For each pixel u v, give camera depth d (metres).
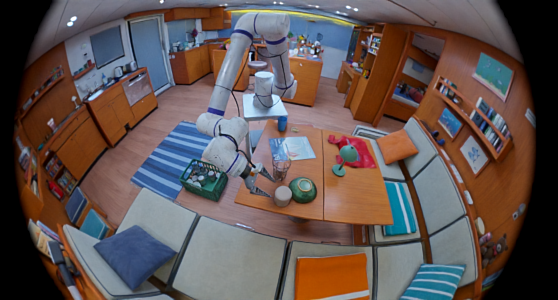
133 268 0.339
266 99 1.272
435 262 0.461
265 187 0.772
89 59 0.990
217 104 0.644
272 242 0.784
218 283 0.560
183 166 1.635
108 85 1.405
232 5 3.195
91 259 0.195
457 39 0.552
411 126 1.266
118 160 1.516
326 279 0.591
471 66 0.477
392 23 1.805
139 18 1.634
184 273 0.559
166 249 0.591
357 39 3.108
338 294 0.514
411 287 0.403
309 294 0.529
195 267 0.601
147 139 1.905
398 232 0.758
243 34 0.603
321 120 2.606
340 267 0.627
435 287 0.252
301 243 0.786
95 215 0.598
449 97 0.803
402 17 1.222
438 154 0.865
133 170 1.461
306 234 1.209
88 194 0.977
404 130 1.346
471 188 0.496
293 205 0.706
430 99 1.165
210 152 0.540
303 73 2.463
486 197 0.305
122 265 0.311
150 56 2.469
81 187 0.984
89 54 0.949
